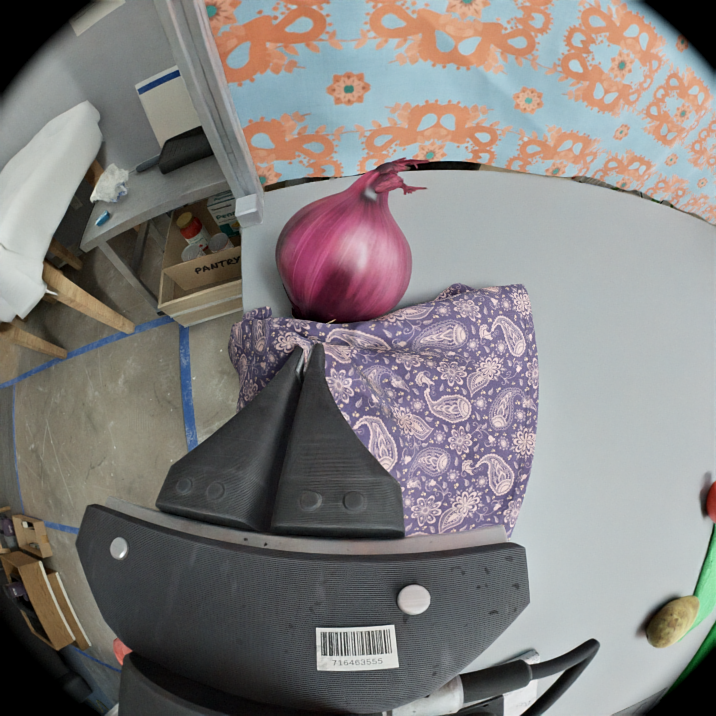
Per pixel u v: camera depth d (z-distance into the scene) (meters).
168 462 0.859
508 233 0.205
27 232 0.328
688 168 0.167
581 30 0.065
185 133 0.572
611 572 0.134
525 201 0.217
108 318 0.809
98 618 0.585
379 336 0.137
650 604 0.116
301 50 0.101
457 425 0.165
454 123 0.182
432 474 0.154
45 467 0.781
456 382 0.168
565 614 0.127
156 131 0.693
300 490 0.058
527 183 0.225
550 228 0.210
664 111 0.106
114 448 0.852
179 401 0.918
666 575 0.124
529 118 0.165
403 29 0.094
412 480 0.147
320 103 0.143
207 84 0.092
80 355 0.943
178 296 0.913
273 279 0.187
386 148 0.197
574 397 0.172
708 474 0.150
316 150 0.185
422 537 0.054
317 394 0.087
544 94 0.136
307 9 0.073
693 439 0.162
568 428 0.166
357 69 0.119
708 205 0.237
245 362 0.150
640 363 0.181
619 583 0.130
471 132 0.192
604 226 0.219
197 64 0.079
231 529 0.055
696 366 0.183
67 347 0.949
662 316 0.195
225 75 0.104
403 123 0.175
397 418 0.149
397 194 0.210
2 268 0.262
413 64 0.123
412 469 0.145
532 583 0.137
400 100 0.153
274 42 0.092
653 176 0.216
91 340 0.964
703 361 0.186
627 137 0.165
